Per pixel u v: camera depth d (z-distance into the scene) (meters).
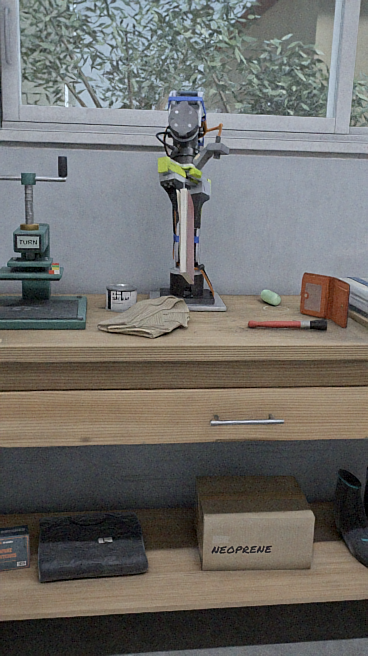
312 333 1.532
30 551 1.819
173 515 2.028
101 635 1.813
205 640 1.807
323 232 1.947
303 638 1.827
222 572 1.754
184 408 1.481
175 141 1.422
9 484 2.017
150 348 1.392
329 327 1.594
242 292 1.960
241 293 1.961
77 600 1.624
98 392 1.445
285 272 1.962
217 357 1.416
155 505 2.100
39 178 1.503
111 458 2.039
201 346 1.405
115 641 1.792
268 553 1.755
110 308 1.689
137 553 1.729
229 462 2.096
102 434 1.471
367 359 1.520
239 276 1.947
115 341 1.411
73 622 1.860
